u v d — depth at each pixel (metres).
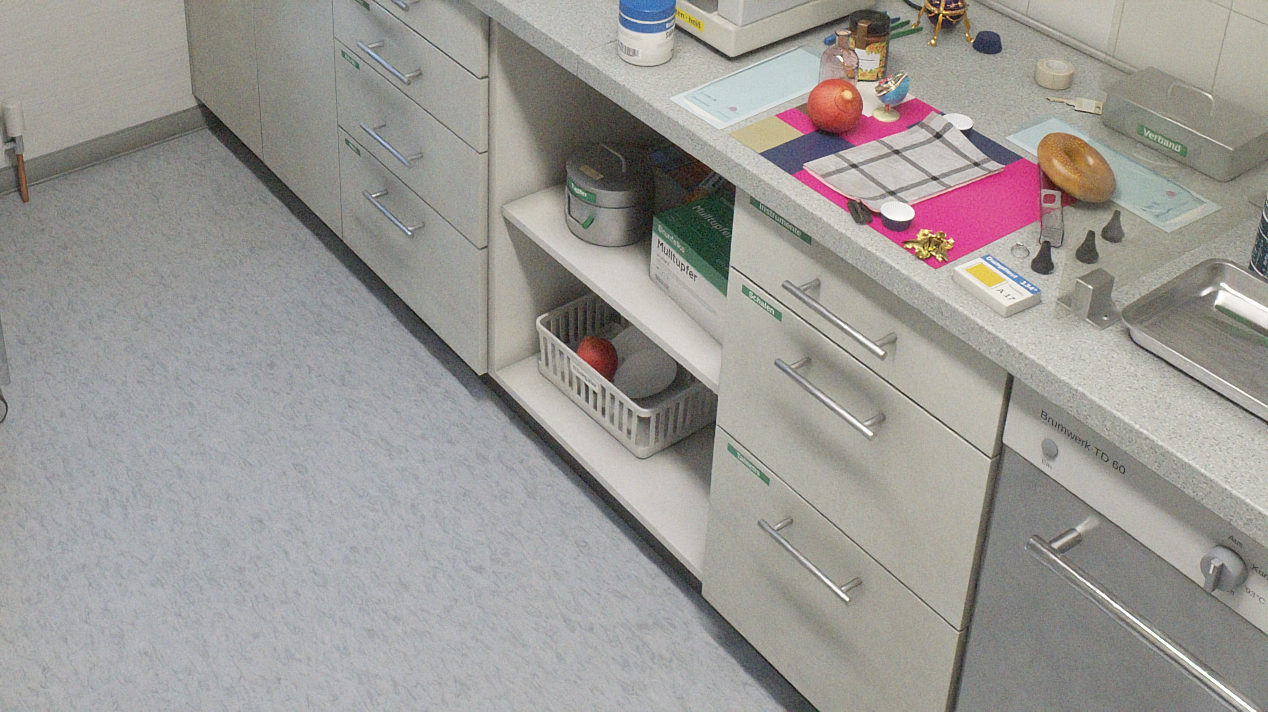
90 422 3.052
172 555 2.757
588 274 2.636
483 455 2.949
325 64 3.214
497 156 2.764
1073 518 1.824
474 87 2.726
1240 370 1.746
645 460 2.760
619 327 3.039
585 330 3.063
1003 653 1.978
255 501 2.863
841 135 2.177
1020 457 1.872
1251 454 1.638
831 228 2.007
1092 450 1.769
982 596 1.985
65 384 3.148
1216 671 1.705
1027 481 1.870
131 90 3.821
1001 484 1.908
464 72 2.742
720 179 2.816
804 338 2.141
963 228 1.985
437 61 2.814
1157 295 1.816
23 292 3.407
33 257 3.515
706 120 2.219
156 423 3.045
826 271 2.068
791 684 2.490
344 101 3.181
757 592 2.385
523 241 2.879
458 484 2.887
